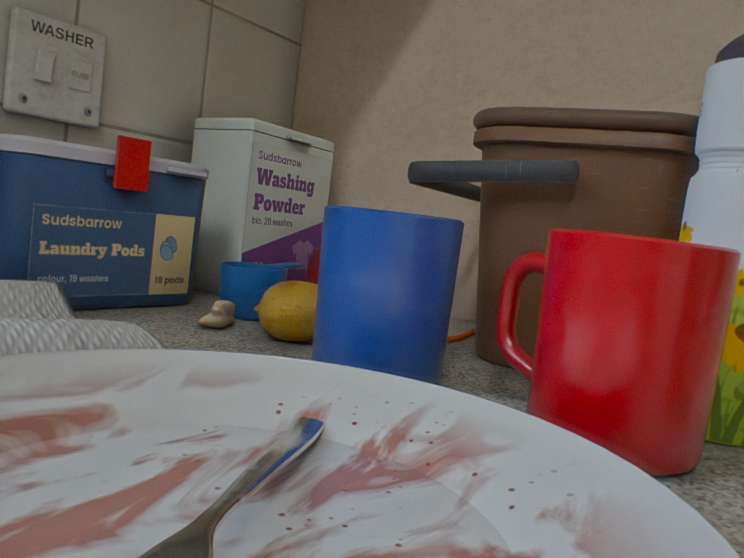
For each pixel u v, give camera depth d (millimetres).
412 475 210
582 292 249
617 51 573
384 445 227
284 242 648
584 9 589
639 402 239
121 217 459
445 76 672
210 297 590
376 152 723
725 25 522
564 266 258
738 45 299
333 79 756
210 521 139
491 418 237
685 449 244
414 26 693
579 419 249
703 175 311
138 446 206
